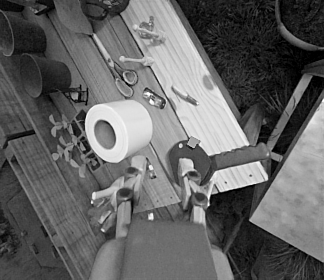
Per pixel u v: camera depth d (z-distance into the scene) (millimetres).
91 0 375
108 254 80
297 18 688
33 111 655
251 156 355
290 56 914
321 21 656
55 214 635
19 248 5274
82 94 620
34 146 676
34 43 608
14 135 658
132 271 56
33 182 627
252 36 968
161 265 58
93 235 632
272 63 960
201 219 115
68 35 577
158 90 458
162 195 554
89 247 669
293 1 685
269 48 938
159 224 71
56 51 628
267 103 1023
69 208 674
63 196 676
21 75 590
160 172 531
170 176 516
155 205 583
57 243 666
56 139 673
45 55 678
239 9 970
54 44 623
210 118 407
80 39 553
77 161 696
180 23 391
